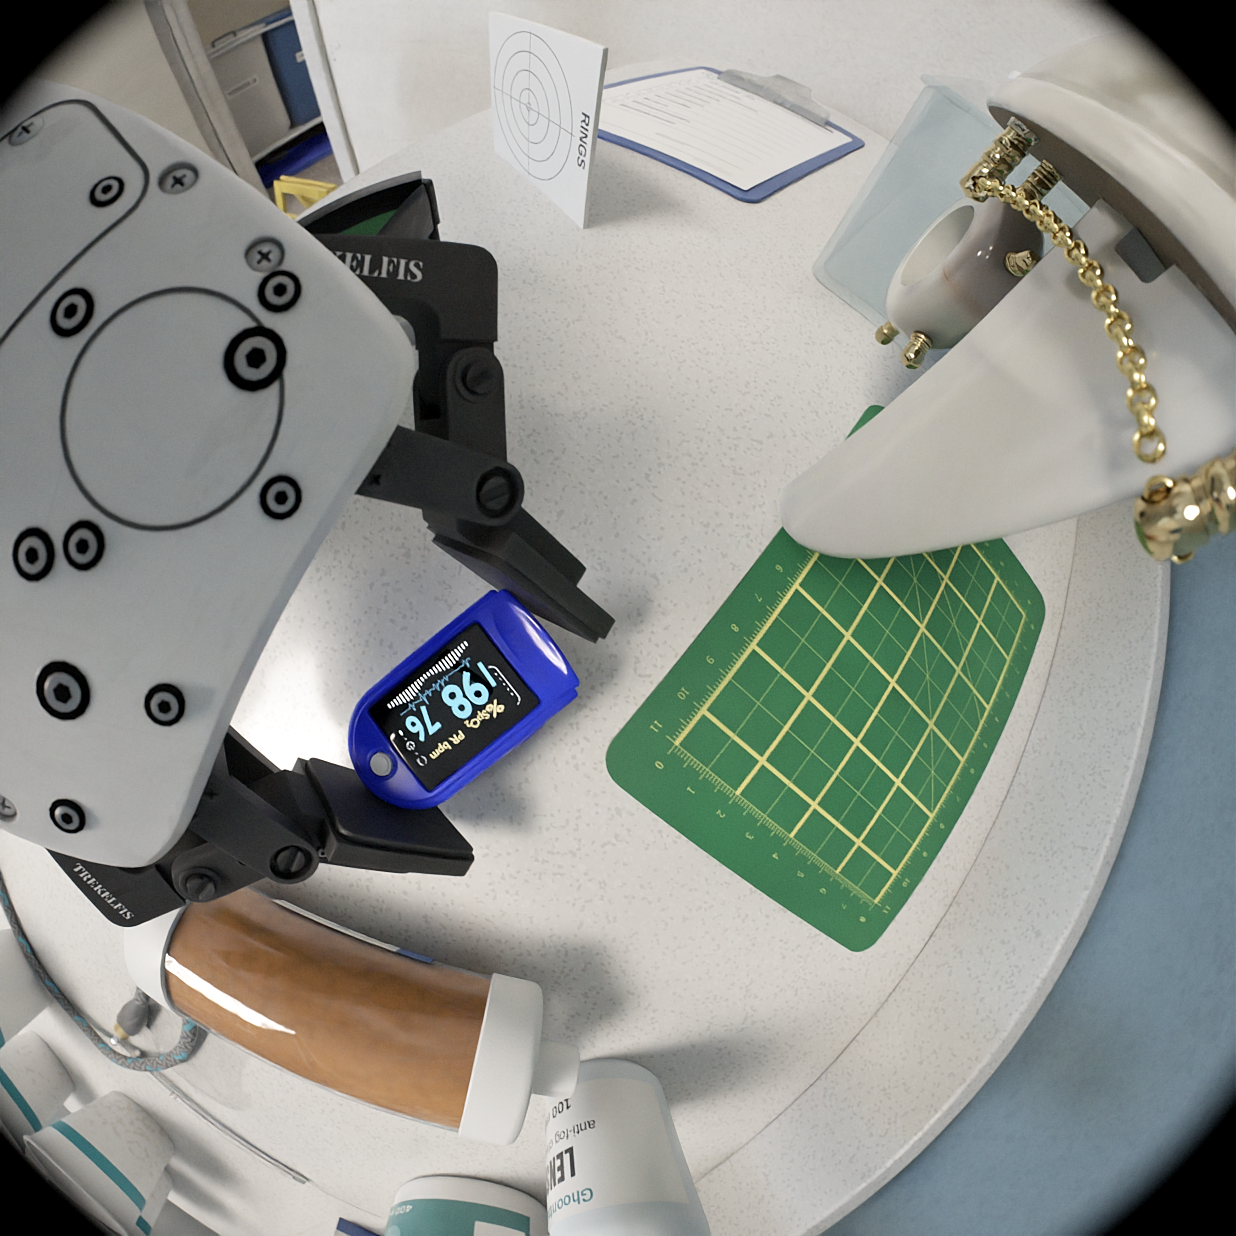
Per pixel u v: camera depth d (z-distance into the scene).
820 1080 0.120
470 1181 0.096
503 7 0.257
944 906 0.139
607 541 0.145
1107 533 0.151
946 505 0.056
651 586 0.144
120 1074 0.074
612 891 0.129
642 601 0.143
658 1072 0.119
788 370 0.163
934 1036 0.098
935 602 0.153
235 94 0.644
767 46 0.231
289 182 0.520
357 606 0.133
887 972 0.133
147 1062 0.076
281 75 0.724
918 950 0.135
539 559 0.091
